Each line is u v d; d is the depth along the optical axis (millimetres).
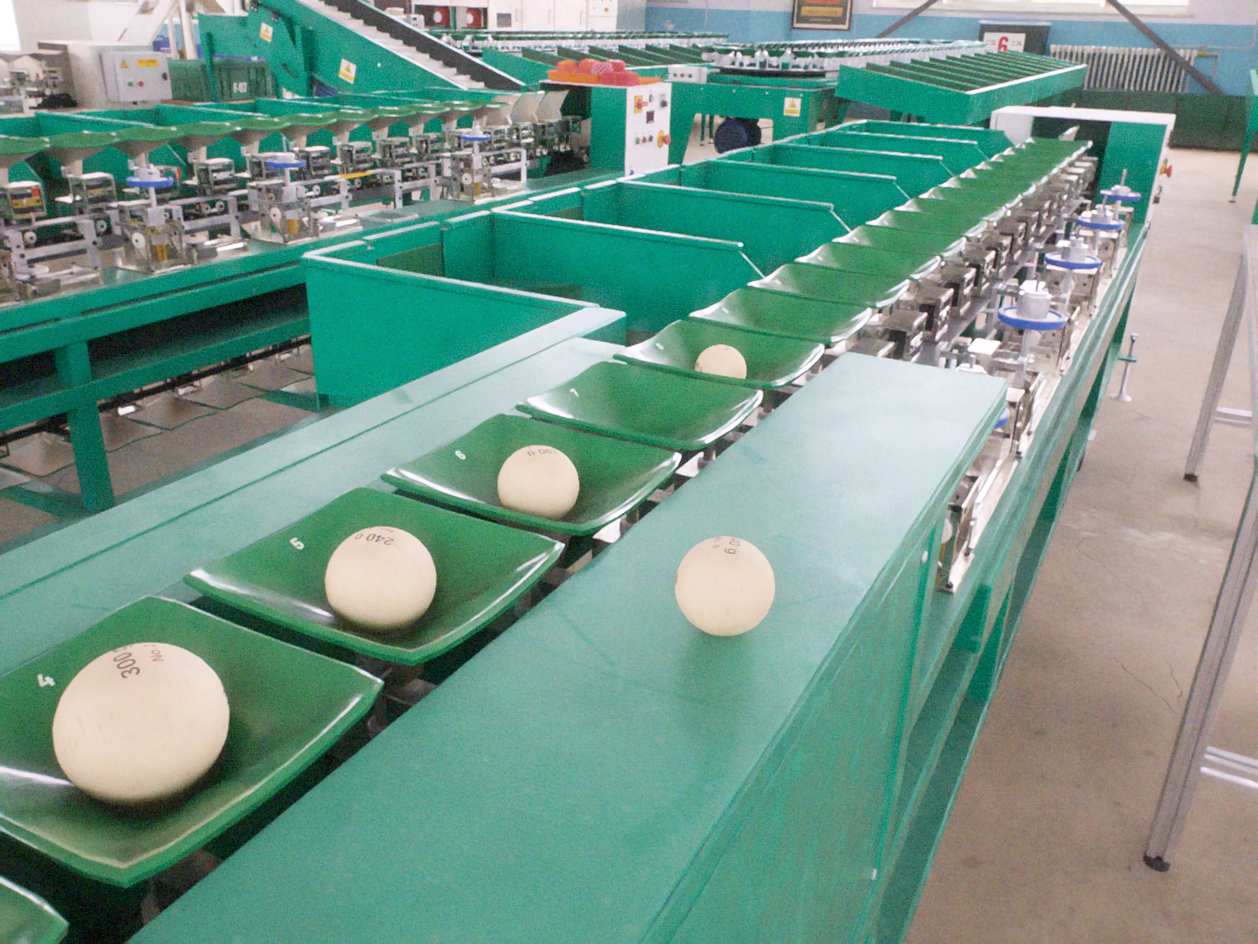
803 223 1955
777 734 508
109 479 2241
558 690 527
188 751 465
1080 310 2151
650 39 10861
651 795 459
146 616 560
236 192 2593
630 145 3941
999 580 1287
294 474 760
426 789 458
